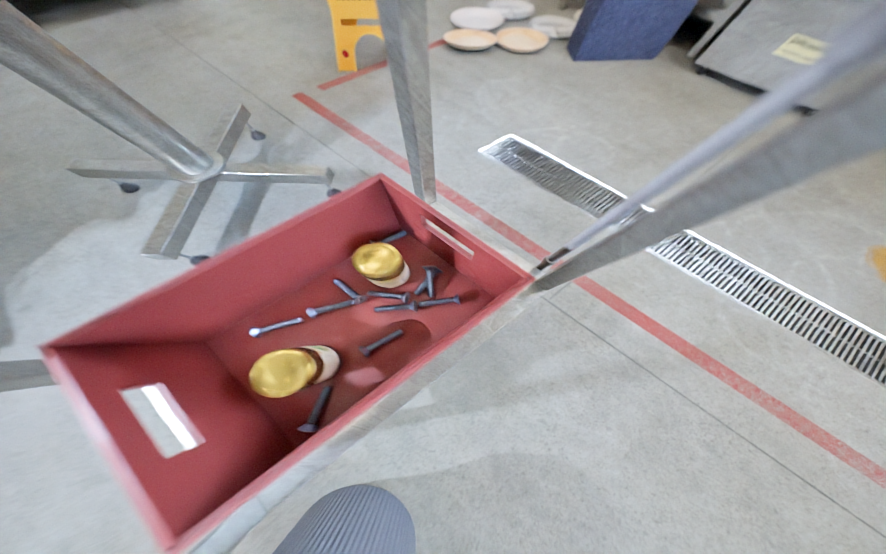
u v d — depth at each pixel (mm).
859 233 749
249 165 650
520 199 769
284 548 355
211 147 672
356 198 290
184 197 606
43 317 595
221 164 637
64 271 642
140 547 443
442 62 1042
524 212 750
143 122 492
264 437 278
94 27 1082
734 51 929
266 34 1093
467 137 870
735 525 474
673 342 607
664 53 1109
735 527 473
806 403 561
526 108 939
